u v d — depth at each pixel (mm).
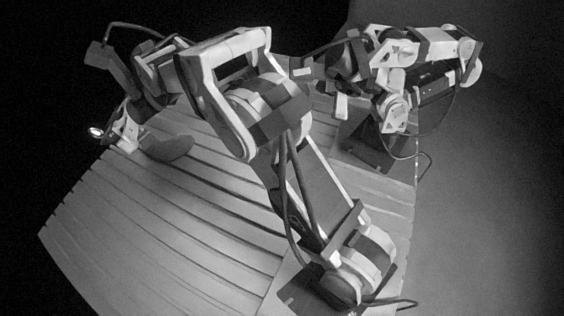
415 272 1129
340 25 3374
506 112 2220
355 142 555
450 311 937
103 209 449
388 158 523
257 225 457
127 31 546
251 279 375
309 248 234
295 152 189
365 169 514
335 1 2617
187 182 506
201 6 779
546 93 2491
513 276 975
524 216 1263
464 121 2027
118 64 311
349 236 246
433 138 1845
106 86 554
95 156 588
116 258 390
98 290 338
